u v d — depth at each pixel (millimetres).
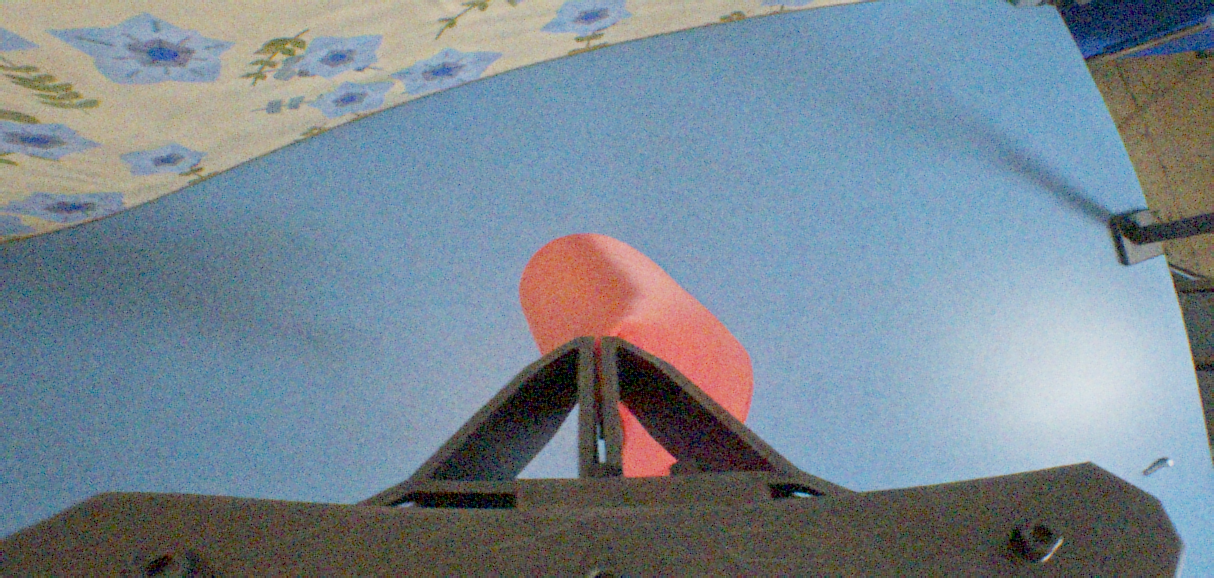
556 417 125
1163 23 1029
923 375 616
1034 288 624
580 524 56
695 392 108
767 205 612
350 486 586
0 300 569
